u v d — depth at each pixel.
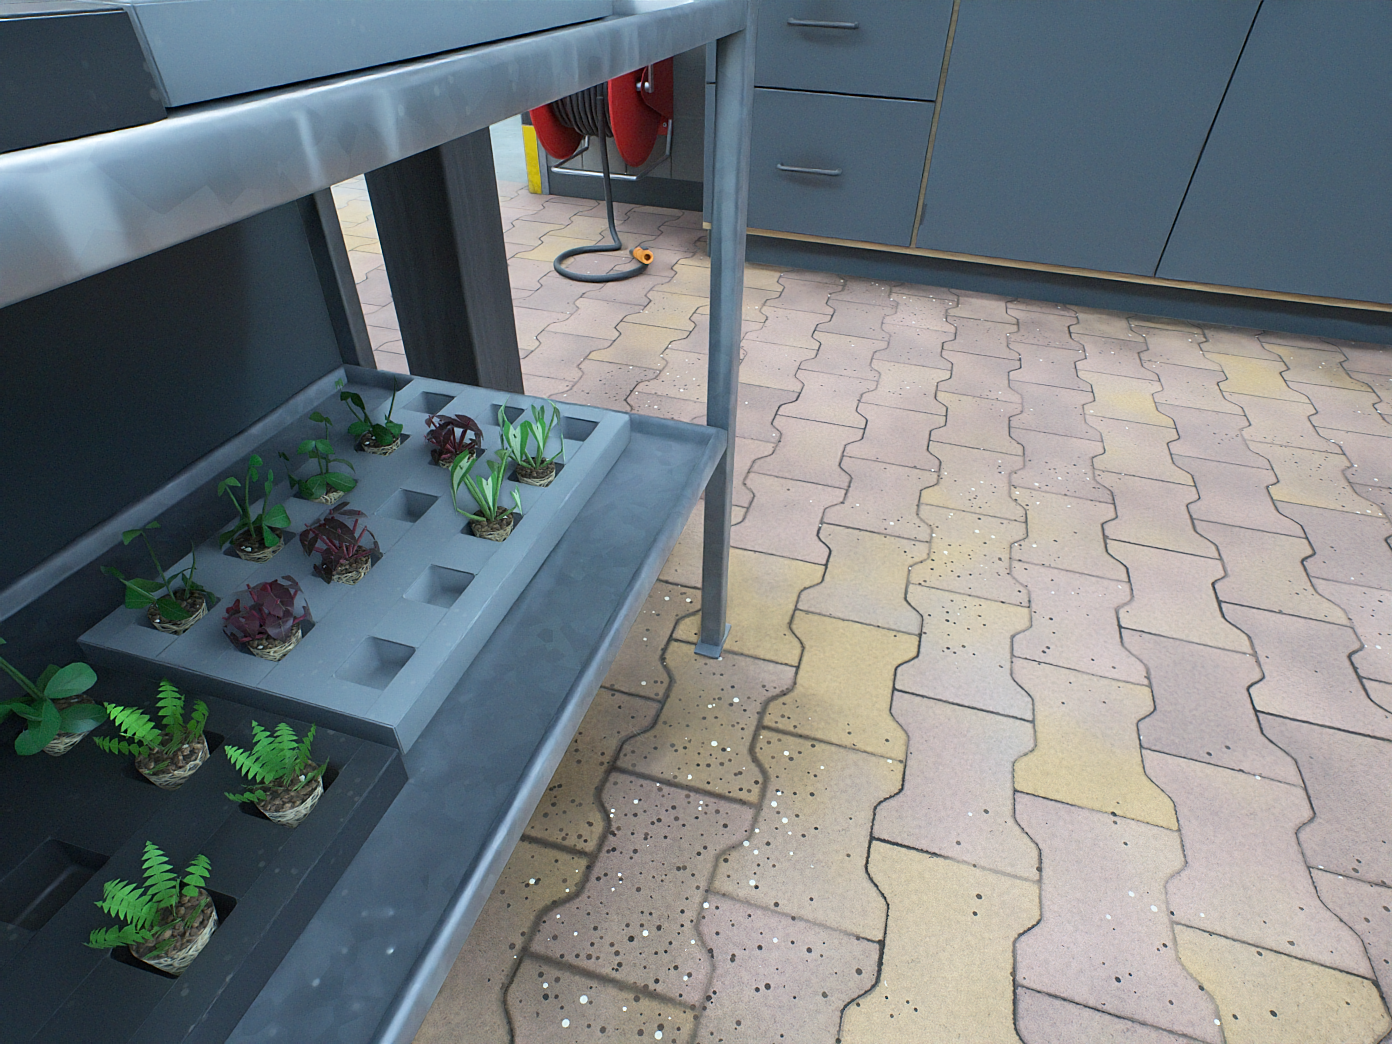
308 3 0.308
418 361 0.940
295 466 0.737
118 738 0.457
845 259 2.005
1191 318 1.859
